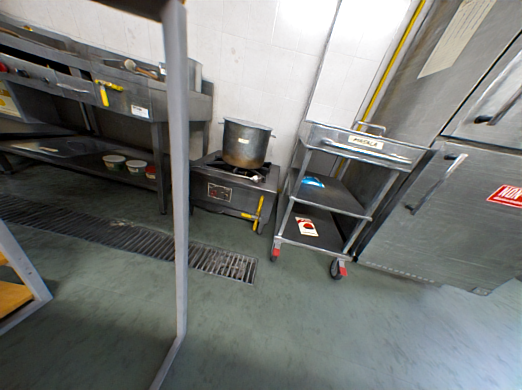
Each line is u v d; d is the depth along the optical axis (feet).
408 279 3.956
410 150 2.269
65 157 3.793
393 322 2.937
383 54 3.572
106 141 5.305
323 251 3.261
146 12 0.715
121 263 2.752
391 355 2.495
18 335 1.912
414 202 2.772
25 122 4.838
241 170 4.226
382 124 3.890
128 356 1.894
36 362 1.777
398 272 3.856
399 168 2.388
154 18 0.739
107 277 2.531
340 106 4.063
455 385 2.410
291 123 4.823
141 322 2.156
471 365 2.687
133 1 0.708
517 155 2.328
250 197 3.558
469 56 2.410
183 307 1.750
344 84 3.868
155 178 3.768
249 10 3.927
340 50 3.629
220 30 4.153
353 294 3.227
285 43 4.077
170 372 1.853
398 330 2.838
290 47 4.095
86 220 3.369
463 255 3.079
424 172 2.549
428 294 3.701
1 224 1.635
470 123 2.225
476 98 2.147
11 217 3.153
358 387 2.107
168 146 5.699
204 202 3.761
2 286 2.079
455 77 2.499
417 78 3.224
